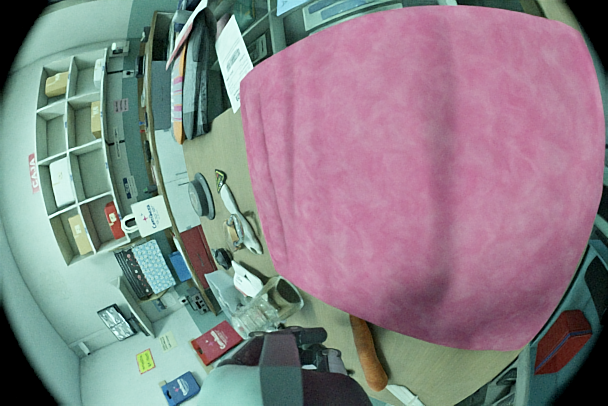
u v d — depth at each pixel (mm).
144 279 1198
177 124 269
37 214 397
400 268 103
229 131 217
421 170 81
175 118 270
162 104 1008
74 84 514
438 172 75
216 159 263
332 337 214
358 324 153
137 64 885
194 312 1493
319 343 143
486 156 59
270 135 140
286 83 116
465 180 68
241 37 156
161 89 973
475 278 71
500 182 57
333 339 214
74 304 597
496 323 62
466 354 93
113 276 1010
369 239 113
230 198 253
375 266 115
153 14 683
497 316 63
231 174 243
